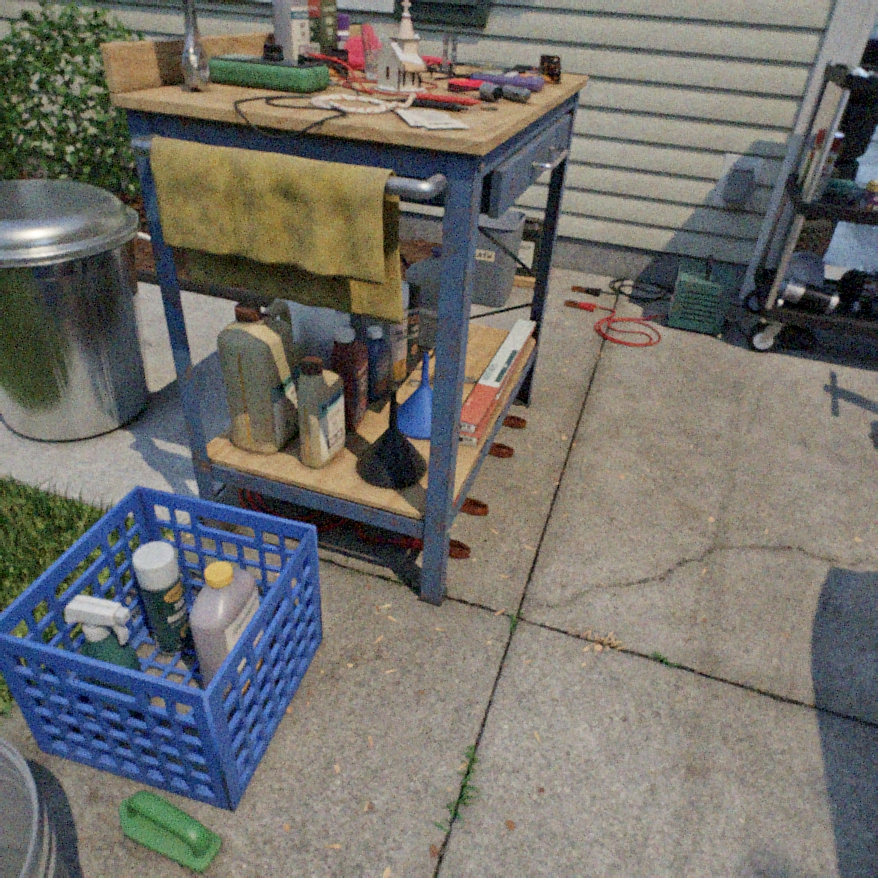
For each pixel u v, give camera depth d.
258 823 0.965
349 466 1.325
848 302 2.334
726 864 0.956
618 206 2.733
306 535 1.062
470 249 0.923
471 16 2.526
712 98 2.434
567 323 2.473
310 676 1.171
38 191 1.544
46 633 1.217
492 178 0.980
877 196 2.029
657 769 1.067
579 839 0.972
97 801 0.977
